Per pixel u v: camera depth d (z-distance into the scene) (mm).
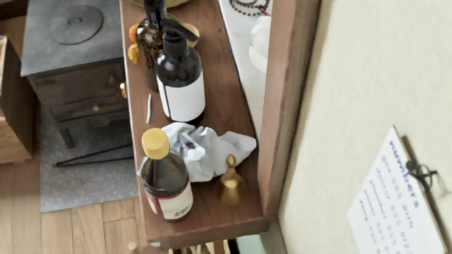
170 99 709
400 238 264
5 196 1774
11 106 1686
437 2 195
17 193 1783
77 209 1754
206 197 712
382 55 263
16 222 1716
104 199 1776
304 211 525
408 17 224
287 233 650
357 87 310
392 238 276
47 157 1872
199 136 726
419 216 235
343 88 337
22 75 1464
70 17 1599
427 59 214
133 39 867
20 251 1652
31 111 1934
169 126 742
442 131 212
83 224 1721
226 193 688
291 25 362
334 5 323
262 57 811
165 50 648
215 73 842
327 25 345
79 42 1536
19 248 1659
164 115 792
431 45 208
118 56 1505
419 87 227
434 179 226
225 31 898
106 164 1859
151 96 813
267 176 597
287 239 658
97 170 1843
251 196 713
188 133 752
